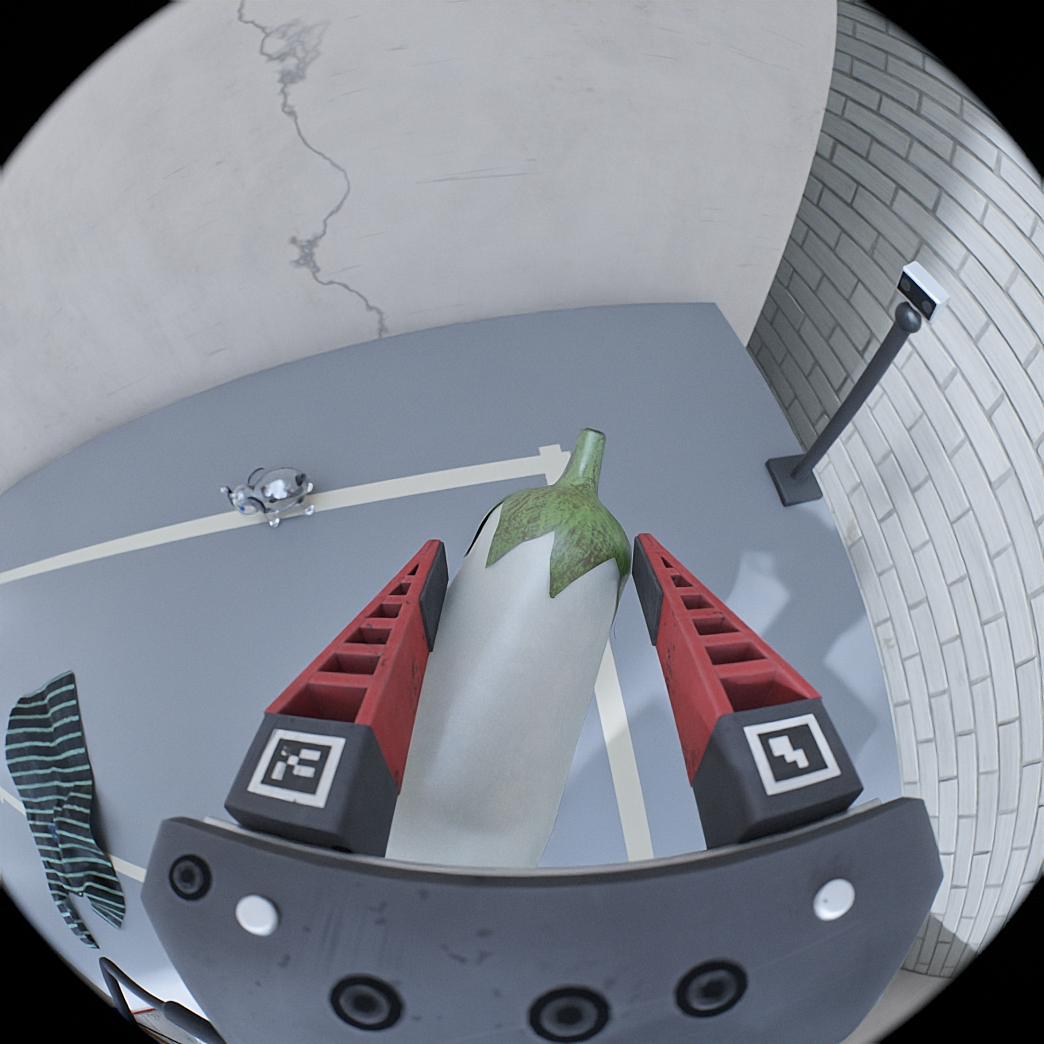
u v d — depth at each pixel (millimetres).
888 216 572
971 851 395
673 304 637
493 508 149
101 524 509
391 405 562
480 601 129
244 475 528
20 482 570
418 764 106
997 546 514
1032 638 398
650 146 450
